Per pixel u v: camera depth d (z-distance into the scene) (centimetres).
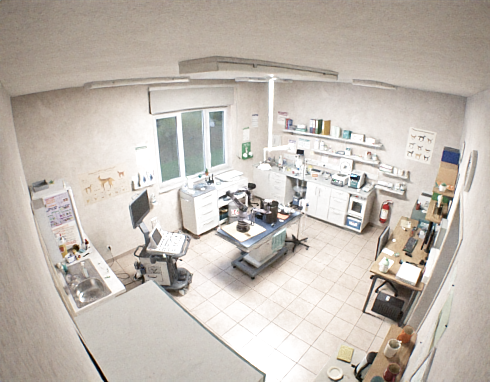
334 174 513.8
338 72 189.5
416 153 424.6
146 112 396.3
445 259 209.8
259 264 399.2
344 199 489.6
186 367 83.7
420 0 24.0
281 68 137.5
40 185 285.9
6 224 31.3
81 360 49.1
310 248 458.1
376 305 304.4
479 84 106.9
